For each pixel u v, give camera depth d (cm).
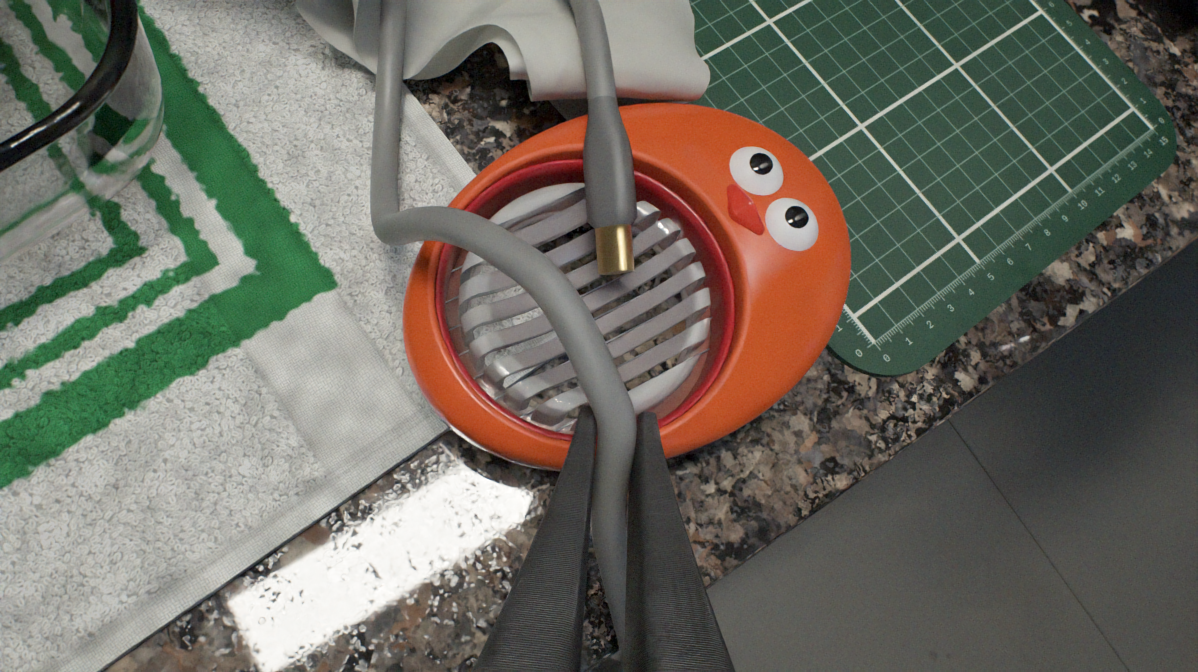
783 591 109.5
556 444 19.3
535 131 25.7
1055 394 124.6
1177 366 129.3
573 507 13.8
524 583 12.3
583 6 21.8
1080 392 125.3
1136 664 112.7
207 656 19.7
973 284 25.7
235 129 23.9
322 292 22.6
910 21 28.9
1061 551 116.6
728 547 22.3
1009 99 28.4
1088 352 127.8
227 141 23.7
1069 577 115.5
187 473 20.6
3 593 19.2
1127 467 122.3
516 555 21.5
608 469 15.8
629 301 22.4
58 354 21.1
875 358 24.4
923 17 29.0
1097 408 124.9
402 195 23.9
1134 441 123.9
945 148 27.3
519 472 22.2
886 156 26.8
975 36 29.1
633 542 14.3
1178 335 131.2
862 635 109.0
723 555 22.2
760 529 22.6
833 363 24.5
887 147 27.0
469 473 22.0
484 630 20.8
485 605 21.0
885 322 24.9
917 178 26.7
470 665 20.5
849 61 27.9
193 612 20.0
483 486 21.9
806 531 112.6
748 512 22.7
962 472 118.4
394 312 22.7
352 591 20.7
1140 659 113.0
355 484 21.1
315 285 22.7
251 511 20.5
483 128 25.5
